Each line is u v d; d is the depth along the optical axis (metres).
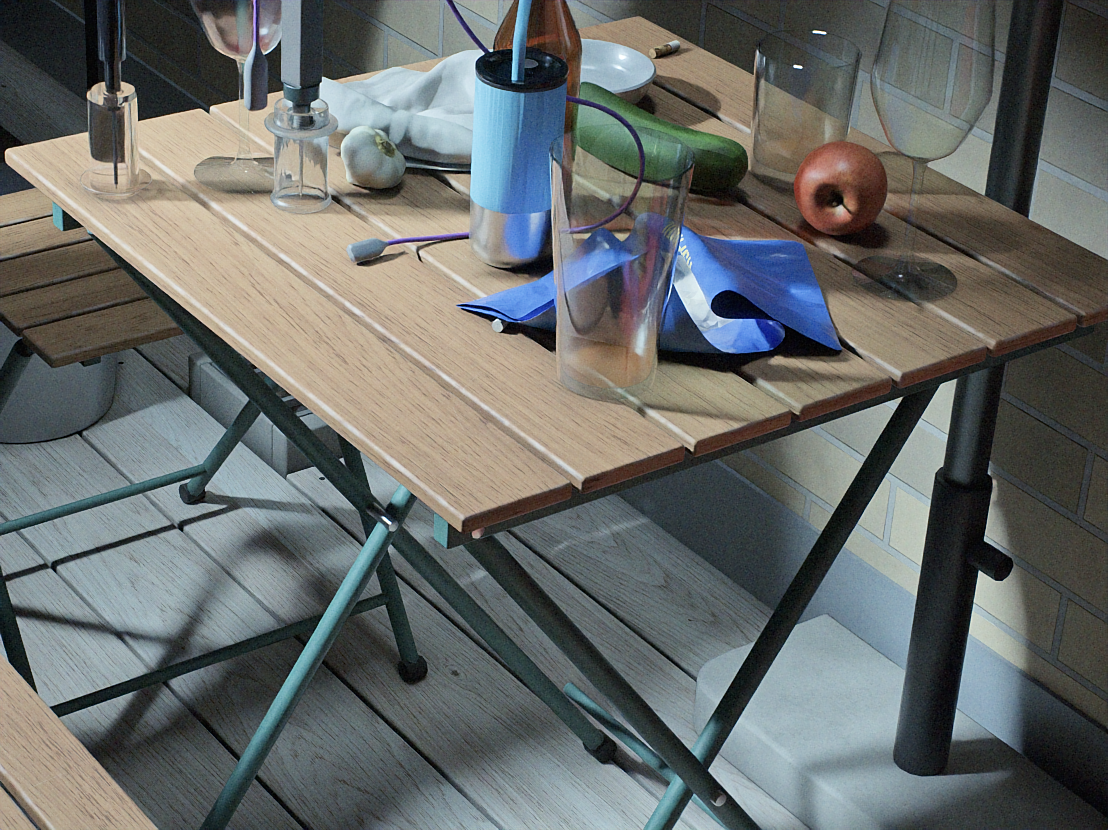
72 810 1.565
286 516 2.738
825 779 2.289
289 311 1.617
